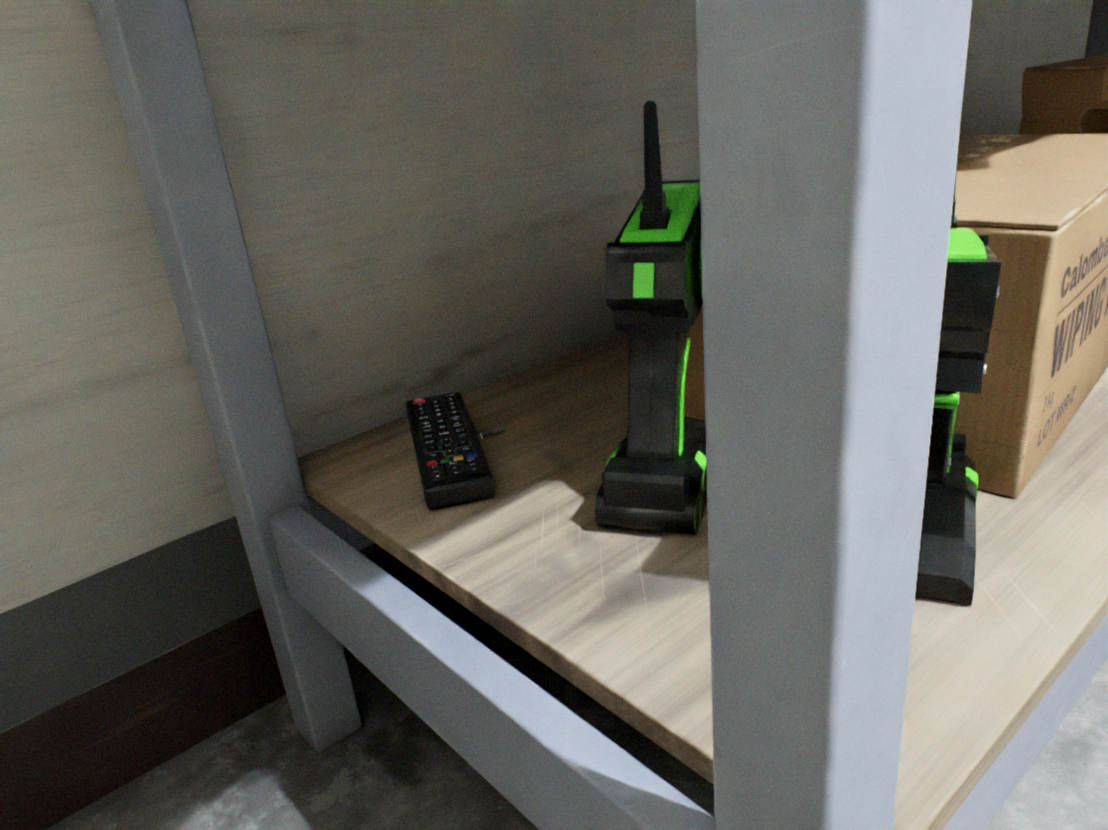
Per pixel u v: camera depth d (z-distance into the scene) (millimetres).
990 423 506
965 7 179
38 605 611
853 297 179
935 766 337
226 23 601
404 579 831
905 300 193
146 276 606
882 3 158
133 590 655
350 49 666
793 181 180
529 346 869
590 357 816
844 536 203
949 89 183
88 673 647
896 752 264
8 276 550
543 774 399
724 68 184
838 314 183
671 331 500
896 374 200
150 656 677
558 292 877
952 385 374
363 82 680
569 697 735
